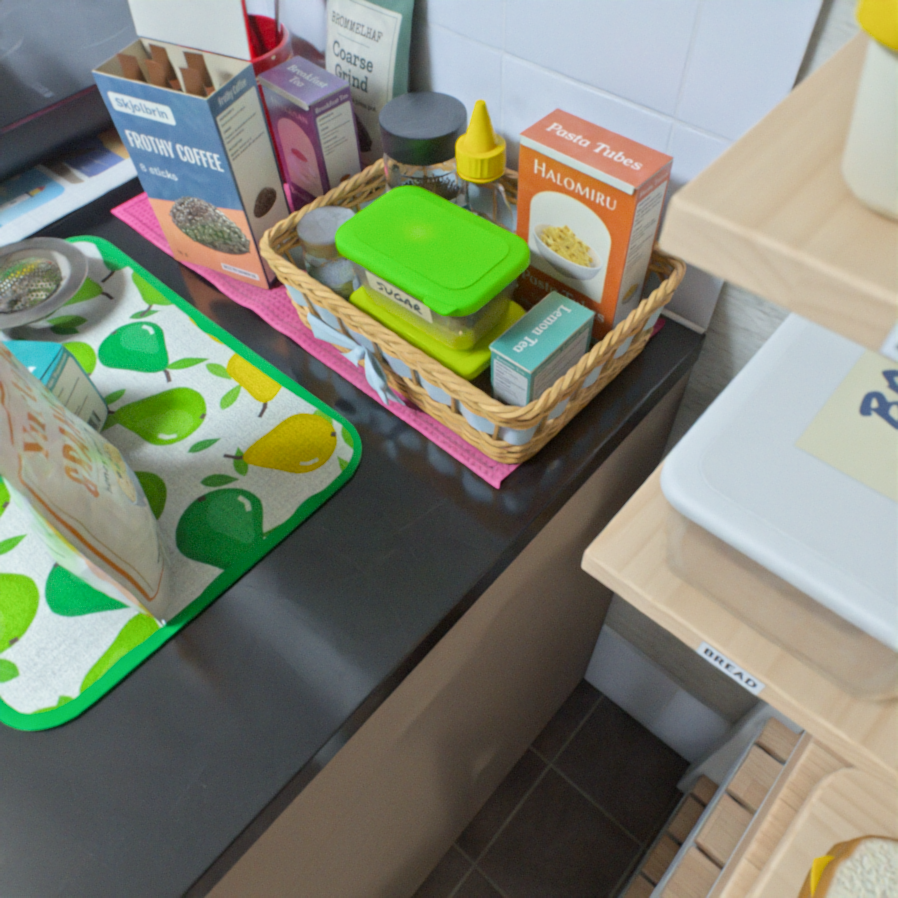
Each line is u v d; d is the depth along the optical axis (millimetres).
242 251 606
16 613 460
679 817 1052
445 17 562
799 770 414
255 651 445
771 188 195
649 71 475
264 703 427
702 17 431
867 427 303
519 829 1184
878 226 184
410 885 1051
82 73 733
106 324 610
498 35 539
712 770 1053
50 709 425
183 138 531
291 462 520
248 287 637
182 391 565
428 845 972
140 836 388
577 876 1143
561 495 512
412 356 477
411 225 496
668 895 727
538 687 959
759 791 779
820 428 304
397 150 532
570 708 1293
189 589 465
